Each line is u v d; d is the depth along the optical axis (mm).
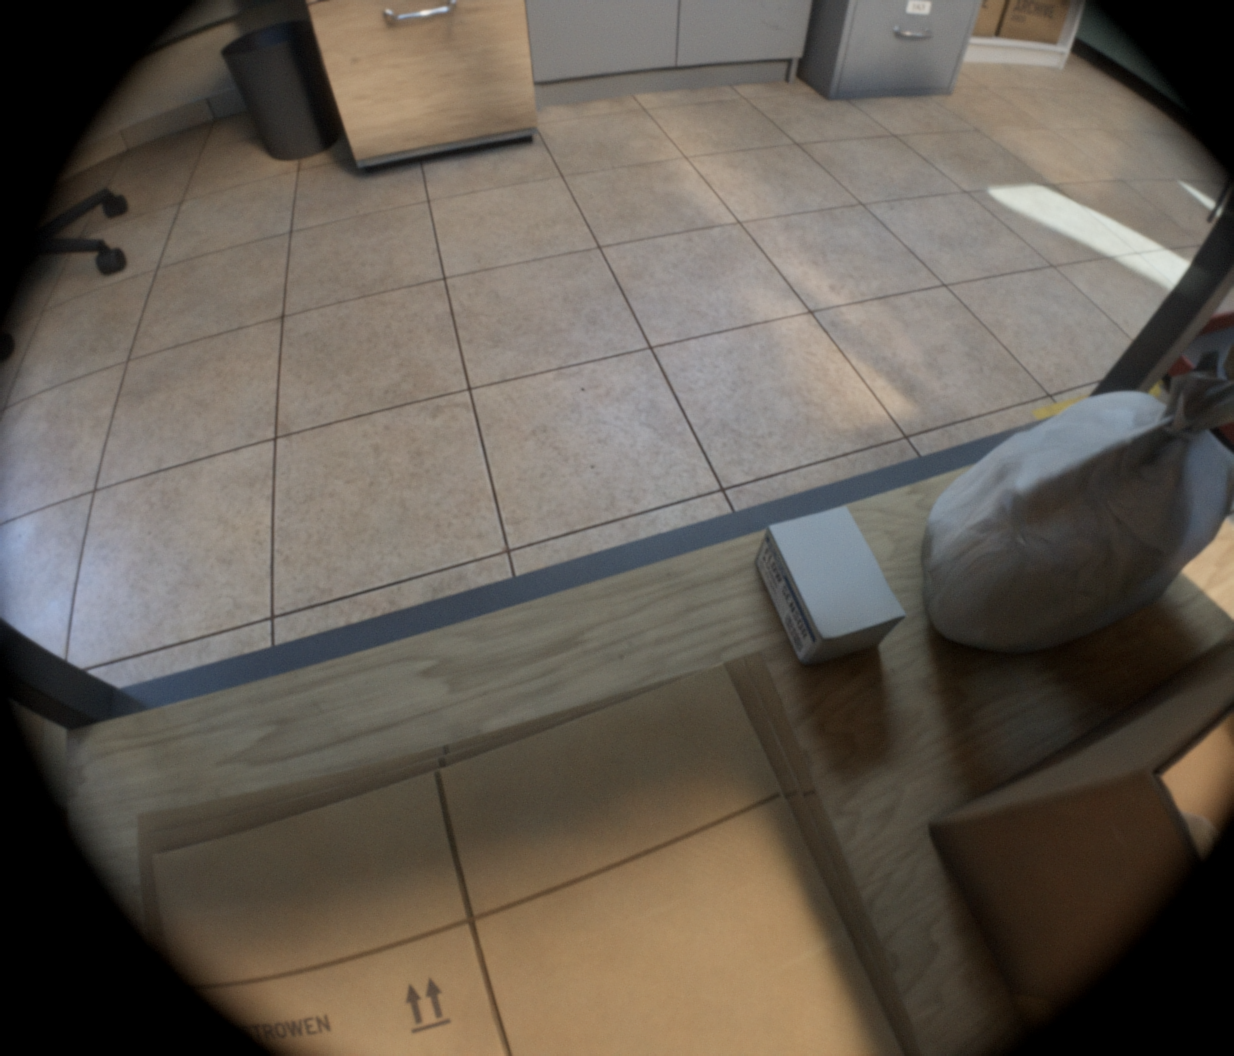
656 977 322
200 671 459
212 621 672
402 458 815
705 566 503
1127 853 219
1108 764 255
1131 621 475
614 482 797
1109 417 381
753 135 1399
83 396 886
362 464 809
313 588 701
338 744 415
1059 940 271
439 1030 301
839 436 849
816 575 433
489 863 356
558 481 797
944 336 981
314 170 1302
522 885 350
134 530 741
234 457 814
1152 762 208
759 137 1394
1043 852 276
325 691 437
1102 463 343
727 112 1477
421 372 912
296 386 894
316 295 1024
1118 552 342
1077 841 250
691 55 1450
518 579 514
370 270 1065
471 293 1024
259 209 1207
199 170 1338
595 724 408
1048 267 1121
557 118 1441
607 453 826
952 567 394
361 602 692
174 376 909
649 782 387
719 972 324
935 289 1057
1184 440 326
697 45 1432
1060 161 1422
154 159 1406
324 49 1015
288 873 346
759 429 855
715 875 355
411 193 1226
